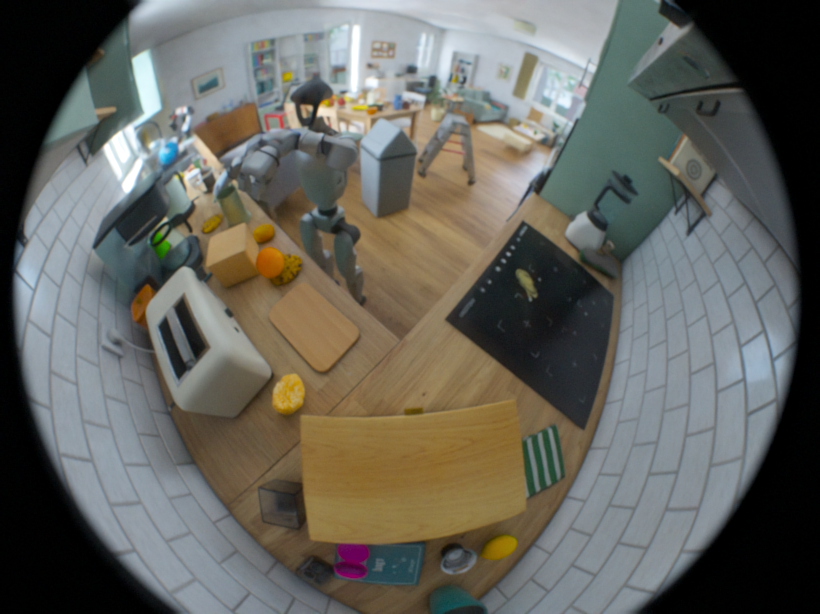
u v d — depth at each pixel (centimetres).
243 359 31.1
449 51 426.9
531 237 76.0
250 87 227.2
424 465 25.7
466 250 193.9
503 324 55.5
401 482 24.1
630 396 36.2
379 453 26.1
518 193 266.4
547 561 16.7
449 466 25.8
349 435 27.0
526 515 29.8
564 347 53.5
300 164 66.5
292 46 214.1
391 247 185.7
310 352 45.7
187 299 29.2
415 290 166.4
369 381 45.3
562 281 66.5
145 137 79.6
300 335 47.3
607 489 22.2
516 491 23.4
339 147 44.3
